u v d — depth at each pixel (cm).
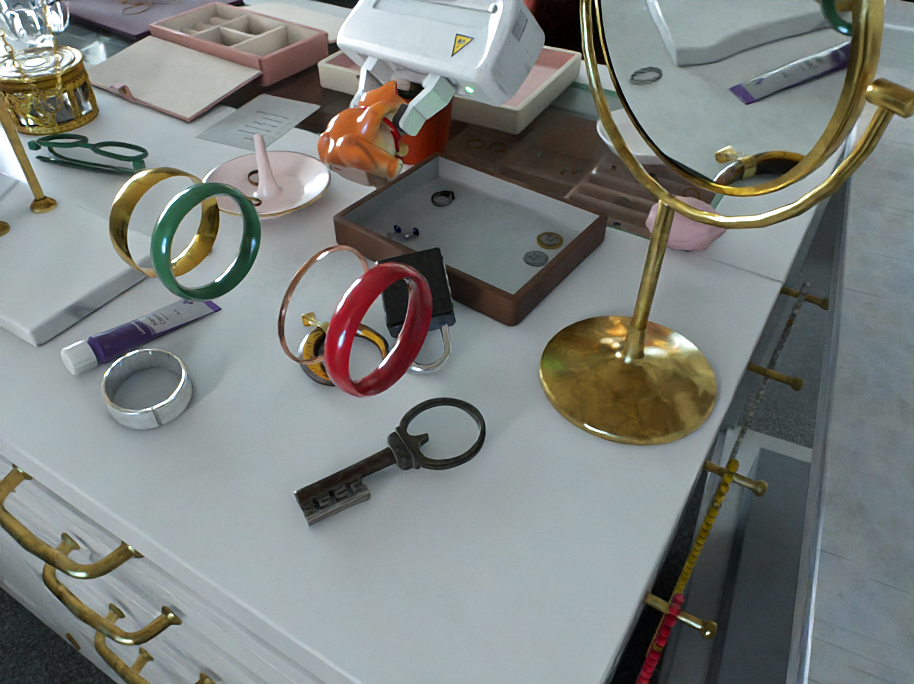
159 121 80.2
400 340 39.0
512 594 38.2
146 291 57.4
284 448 45.5
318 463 44.7
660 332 52.6
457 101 78.8
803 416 169.7
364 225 63.5
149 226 64.4
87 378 50.1
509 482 43.7
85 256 57.7
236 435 46.3
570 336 52.2
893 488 45.7
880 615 39.3
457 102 78.8
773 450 143.0
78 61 76.6
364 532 41.0
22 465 47.3
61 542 61.4
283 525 41.3
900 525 43.6
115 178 70.7
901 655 37.7
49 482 45.8
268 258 60.8
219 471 44.2
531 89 85.5
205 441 45.9
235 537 40.7
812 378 179.2
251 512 42.0
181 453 45.2
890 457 47.5
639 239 63.1
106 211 66.2
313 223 64.8
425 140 70.7
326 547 40.3
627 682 123.9
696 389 48.2
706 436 46.4
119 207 40.6
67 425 46.9
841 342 56.0
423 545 40.4
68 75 75.7
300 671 46.3
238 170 69.2
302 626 36.9
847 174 29.9
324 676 37.2
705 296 57.2
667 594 136.0
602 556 39.9
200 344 52.8
